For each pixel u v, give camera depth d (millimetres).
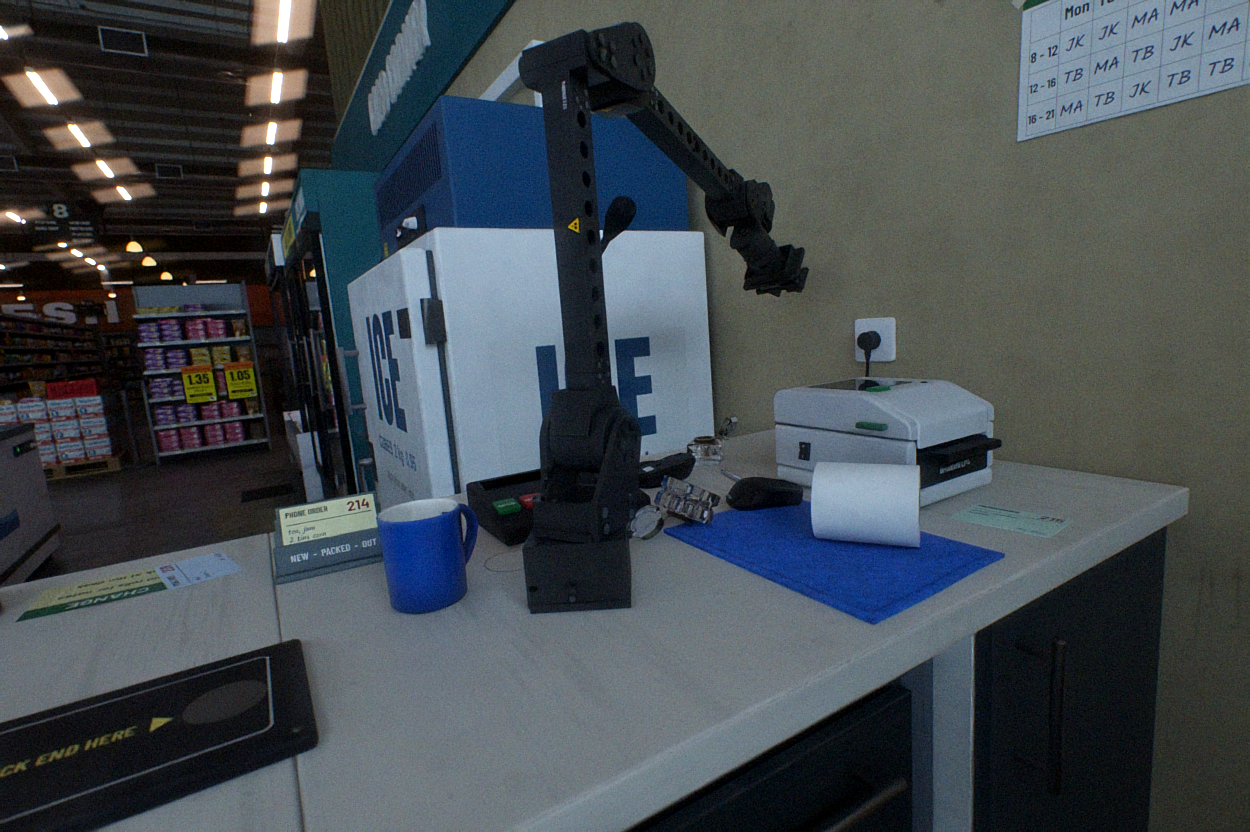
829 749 546
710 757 397
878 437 795
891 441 774
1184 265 787
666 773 379
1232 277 751
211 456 7077
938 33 1006
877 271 1164
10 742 415
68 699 489
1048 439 952
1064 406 927
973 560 612
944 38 999
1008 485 860
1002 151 949
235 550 827
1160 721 880
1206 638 822
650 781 373
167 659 542
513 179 1277
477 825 333
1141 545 783
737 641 501
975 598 549
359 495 841
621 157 1403
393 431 1499
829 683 453
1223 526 791
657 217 1468
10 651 580
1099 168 848
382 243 1827
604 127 1374
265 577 721
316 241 2726
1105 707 771
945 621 526
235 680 473
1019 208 941
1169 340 810
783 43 1274
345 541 726
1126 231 833
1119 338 856
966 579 582
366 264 2837
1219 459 785
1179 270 792
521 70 579
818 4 1190
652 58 640
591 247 587
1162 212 798
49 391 6394
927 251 1074
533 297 1292
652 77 641
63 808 350
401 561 582
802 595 574
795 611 544
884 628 505
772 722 424
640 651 497
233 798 367
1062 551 630
